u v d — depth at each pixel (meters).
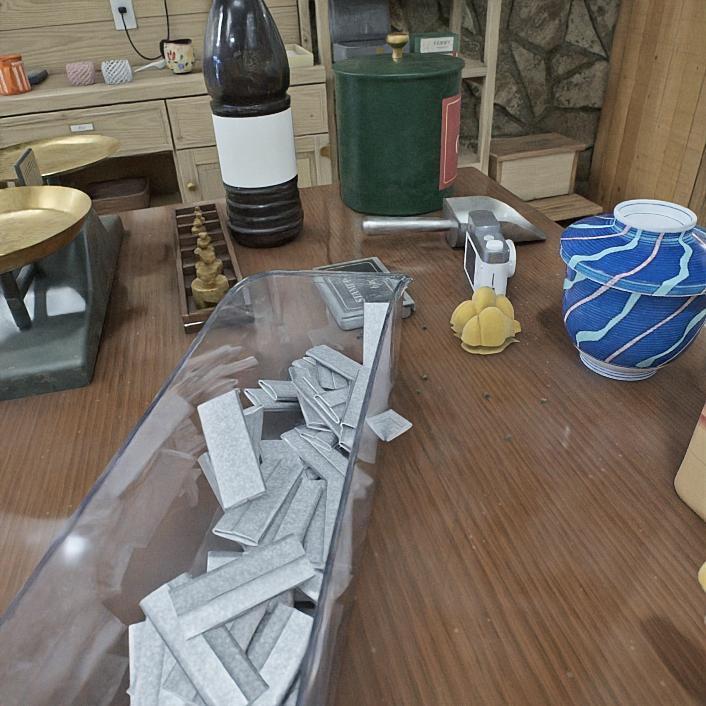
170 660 0.224
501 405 0.399
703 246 0.357
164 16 2.029
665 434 0.368
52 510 0.339
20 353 0.431
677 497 0.326
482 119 2.174
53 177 0.586
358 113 0.632
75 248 0.493
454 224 0.586
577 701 0.241
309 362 0.419
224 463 0.279
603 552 0.300
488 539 0.310
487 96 2.121
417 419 0.391
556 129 2.675
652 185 2.458
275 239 0.614
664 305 0.355
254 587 0.240
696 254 0.351
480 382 0.421
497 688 0.247
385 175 0.657
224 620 0.231
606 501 0.327
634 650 0.257
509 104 2.552
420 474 0.350
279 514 0.278
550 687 0.246
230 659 0.223
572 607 0.276
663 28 2.234
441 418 0.391
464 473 0.349
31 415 0.412
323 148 1.982
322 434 0.344
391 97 0.608
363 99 0.620
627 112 2.520
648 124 2.413
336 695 0.247
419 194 0.670
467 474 0.349
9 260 0.361
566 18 2.418
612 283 0.355
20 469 0.368
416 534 0.315
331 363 0.390
